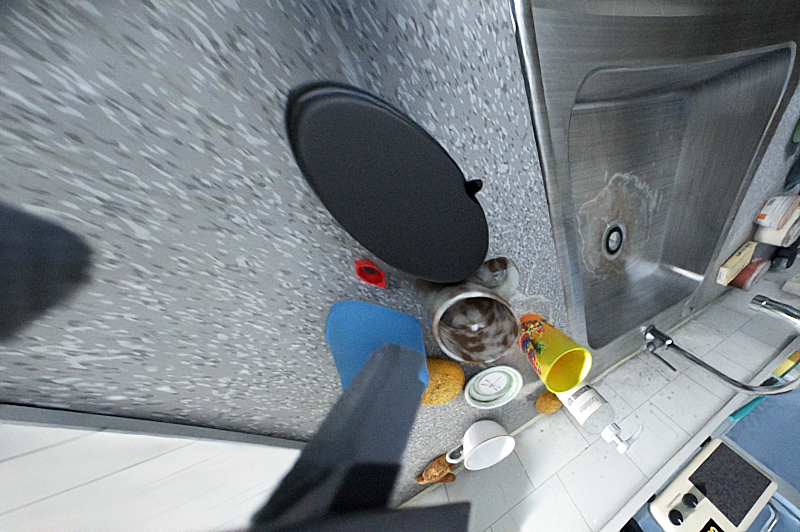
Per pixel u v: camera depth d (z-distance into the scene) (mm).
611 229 509
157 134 137
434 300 178
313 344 208
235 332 183
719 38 269
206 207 151
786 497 513
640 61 231
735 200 483
